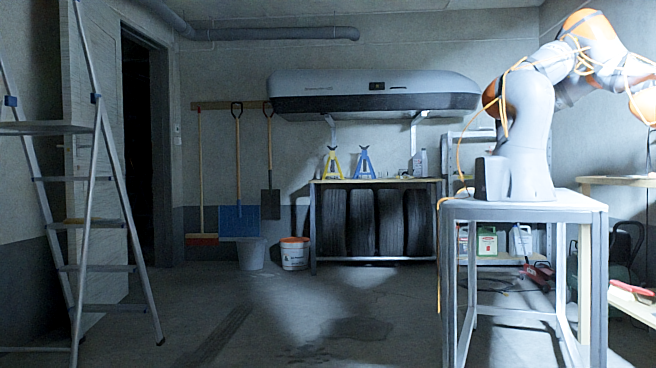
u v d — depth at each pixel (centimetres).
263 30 426.1
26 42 244.6
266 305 303.9
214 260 453.2
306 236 445.3
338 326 261.7
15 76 236.5
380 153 437.1
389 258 386.3
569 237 364.6
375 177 407.7
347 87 354.7
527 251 404.4
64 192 274.2
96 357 223.3
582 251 227.8
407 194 391.4
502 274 379.9
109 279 295.3
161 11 363.4
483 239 406.9
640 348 224.2
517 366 206.3
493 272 387.5
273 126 443.9
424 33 429.9
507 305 296.0
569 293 291.1
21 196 239.6
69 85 243.1
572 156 357.7
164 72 419.5
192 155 451.1
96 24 281.5
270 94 360.9
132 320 277.6
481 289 331.5
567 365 206.5
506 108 154.2
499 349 225.6
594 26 162.9
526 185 148.7
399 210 378.3
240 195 448.9
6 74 188.5
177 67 444.7
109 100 303.2
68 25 242.1
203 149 450.0
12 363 217.8
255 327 262.1
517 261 395.8
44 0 258.9
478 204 146.1
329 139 440.3
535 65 160.0
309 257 445.8
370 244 380.0
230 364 213.0
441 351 224.2
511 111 153.0
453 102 352.8
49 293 259.9
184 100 449.7
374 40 433.7
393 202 382.7
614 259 259.0
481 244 407.3
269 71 442.3
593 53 163.8
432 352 223.2
